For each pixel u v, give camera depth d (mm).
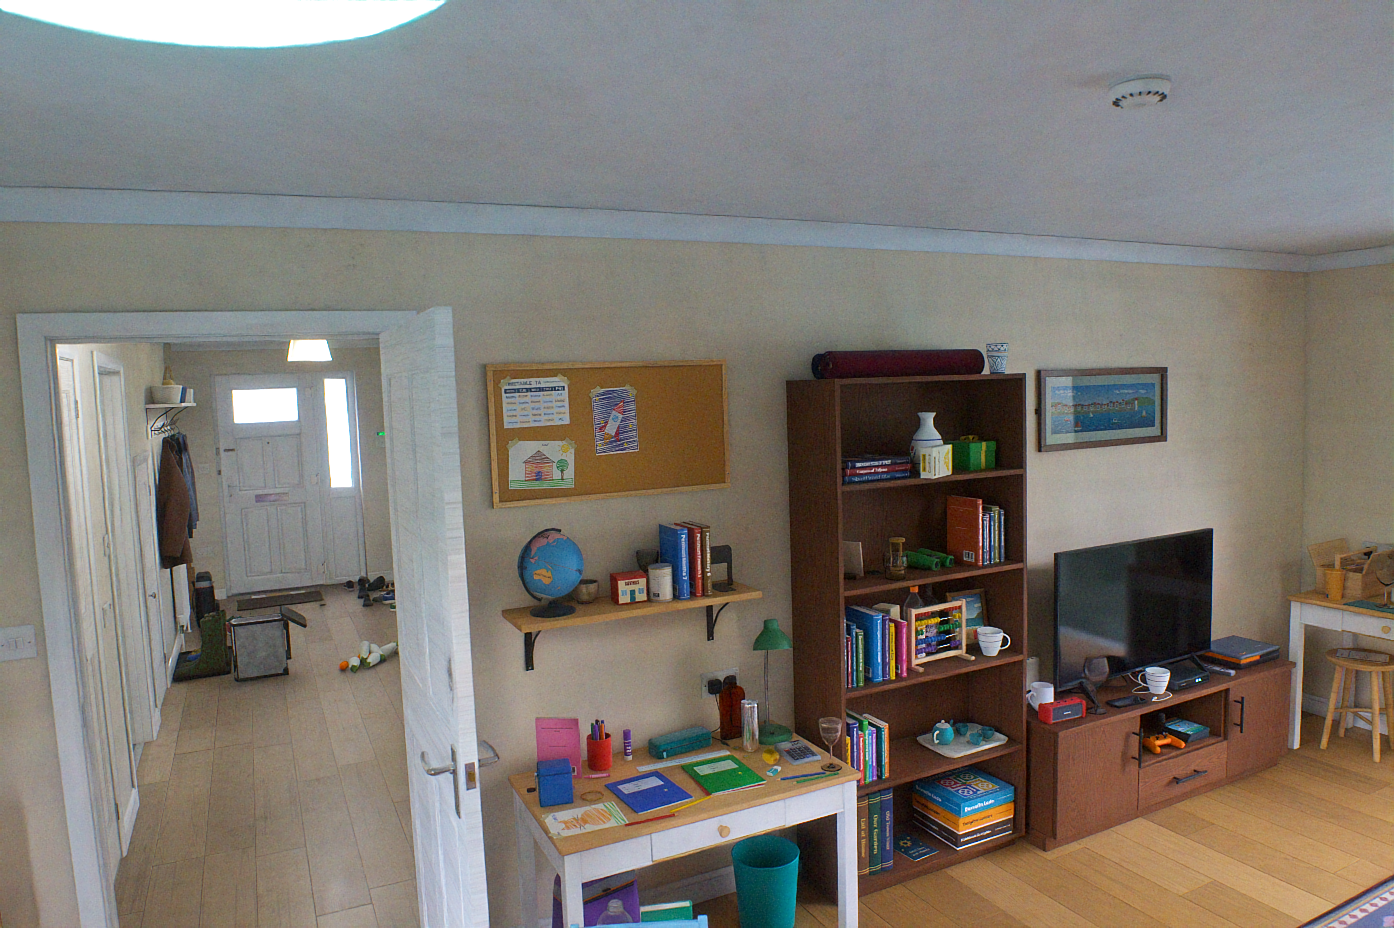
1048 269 3795
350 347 8816
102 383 4692
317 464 8863
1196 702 3950
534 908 2879
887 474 3150
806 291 3286
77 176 2136
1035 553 3855
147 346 6194
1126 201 2976
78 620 2398
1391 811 3597
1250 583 4533
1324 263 4502
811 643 3209
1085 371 3893
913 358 3225
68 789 2358
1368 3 1349
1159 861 3345
